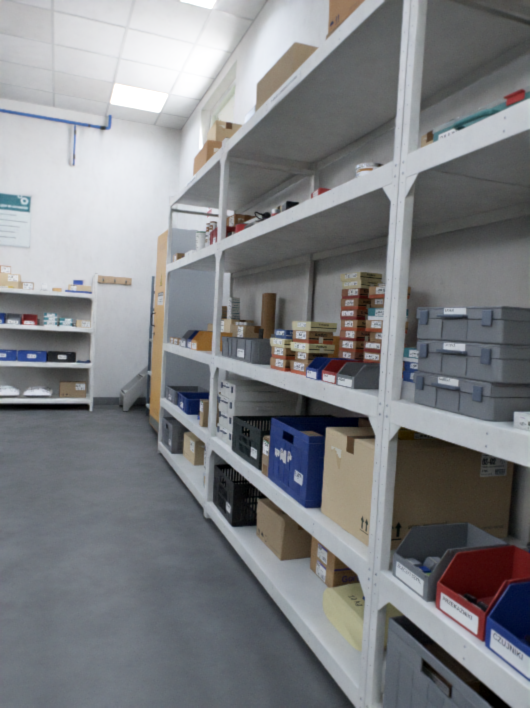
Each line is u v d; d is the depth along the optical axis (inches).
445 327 51.95
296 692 66.81
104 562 99.50
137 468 163.80
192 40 194.48
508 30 69.38
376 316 89.41
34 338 267.41
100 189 273.50
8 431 205.17
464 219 81.17
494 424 45.21
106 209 275.08
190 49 200.85
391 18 68.16
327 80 86.01
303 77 82.07
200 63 211.26
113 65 217.08
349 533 69.18
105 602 85.51
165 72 220.70
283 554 94.92
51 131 264.13
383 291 87.11
